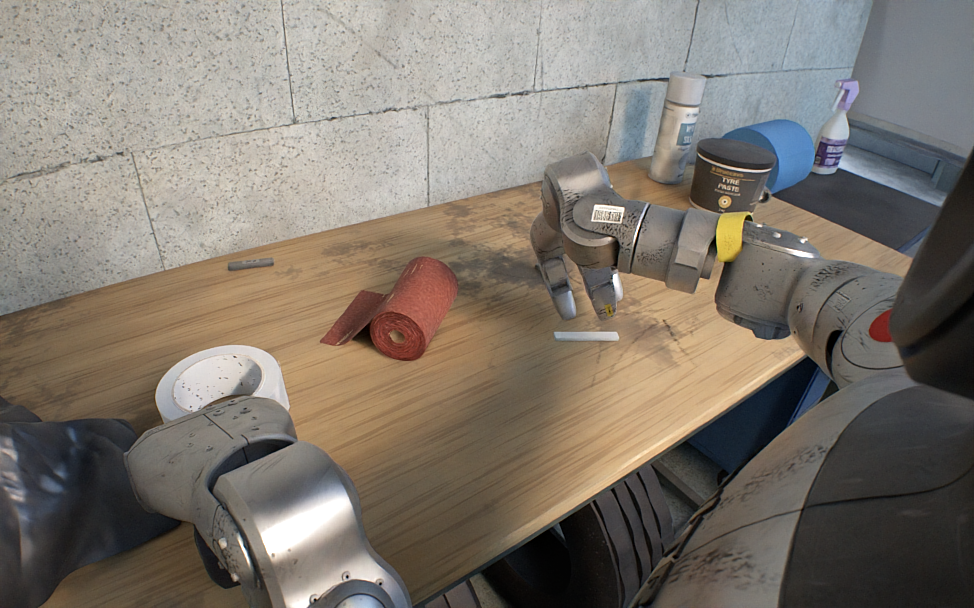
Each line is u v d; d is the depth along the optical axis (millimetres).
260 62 709
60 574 355
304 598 198
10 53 540
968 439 115
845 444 150
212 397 522
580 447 495
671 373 585
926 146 1650
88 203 671
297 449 223
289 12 696
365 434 498
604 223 426
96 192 670
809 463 154
